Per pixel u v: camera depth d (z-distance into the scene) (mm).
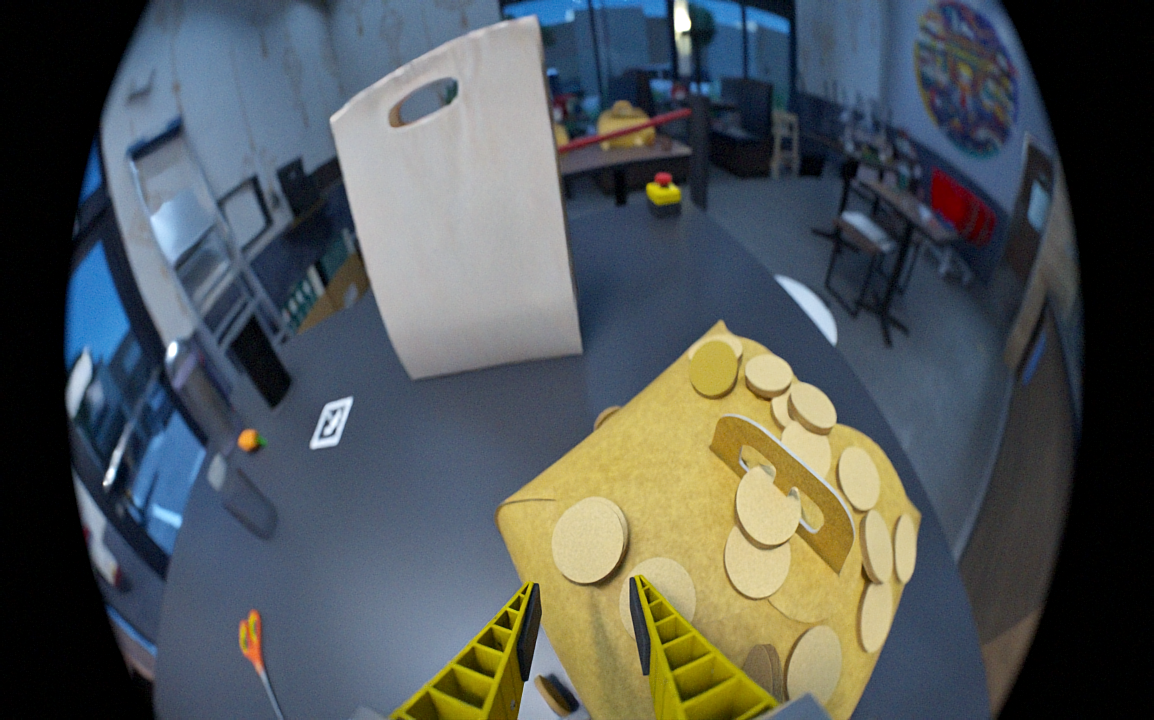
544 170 308
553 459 331
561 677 189
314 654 178
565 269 362
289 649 171
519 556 192
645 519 152
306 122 1835
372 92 238
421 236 335
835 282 1618
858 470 120
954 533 405
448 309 382
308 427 429
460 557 269
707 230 618
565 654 147
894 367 1061
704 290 479
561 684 185
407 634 214
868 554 86
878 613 73
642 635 65
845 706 57
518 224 334
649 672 62
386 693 170
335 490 333
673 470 168
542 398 391
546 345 420
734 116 2888
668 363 392
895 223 1251
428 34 2440
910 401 900
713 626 105
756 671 74
